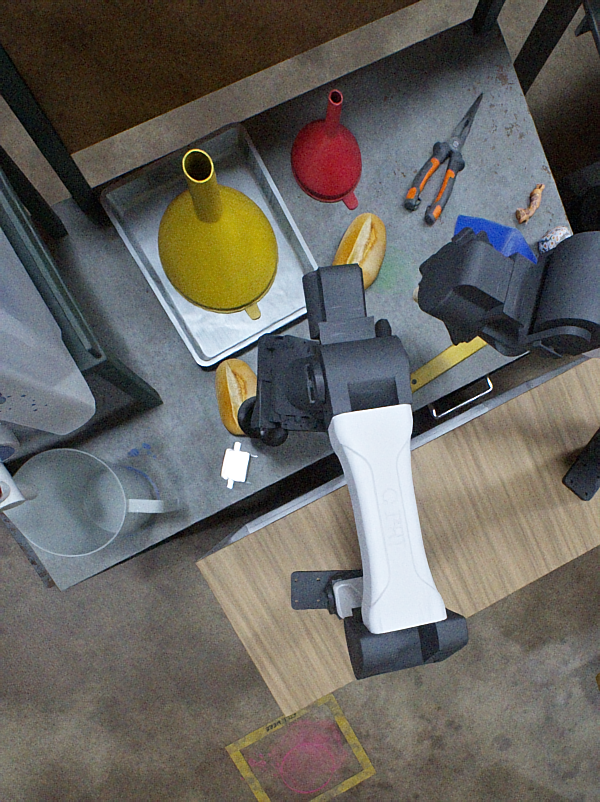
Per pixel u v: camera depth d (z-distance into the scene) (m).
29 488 0.498
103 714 1.614
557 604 1.822
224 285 0.715
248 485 0.807
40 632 1.546
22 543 1.442
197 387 0.774
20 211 0.479
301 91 1.447
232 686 1.670
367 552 0.363
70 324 0.500
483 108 0.782
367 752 1.785
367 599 0.378
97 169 1.393
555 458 0.849
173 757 1.672
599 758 1.949
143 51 0.537
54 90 0.530
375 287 0.795
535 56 0.859
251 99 1.429
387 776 1.811
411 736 1.804
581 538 0.878
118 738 1.633
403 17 1.462
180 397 0.772
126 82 0.562
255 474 0.807
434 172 0.784
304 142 0.716
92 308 0.735
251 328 0.771
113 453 0.768
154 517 0.791
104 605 1.566
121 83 0.560
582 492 0.855
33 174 1.371
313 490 1.482
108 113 0.588
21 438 0.744
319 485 1.620
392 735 1.791
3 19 0.446
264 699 1.694
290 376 0.476
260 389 0.502
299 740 1.736
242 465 0.773
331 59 1.448
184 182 0.728
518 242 0.810
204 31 0.550
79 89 0.543
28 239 0.458
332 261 0.779
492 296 0.367
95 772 1.637
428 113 0.770
